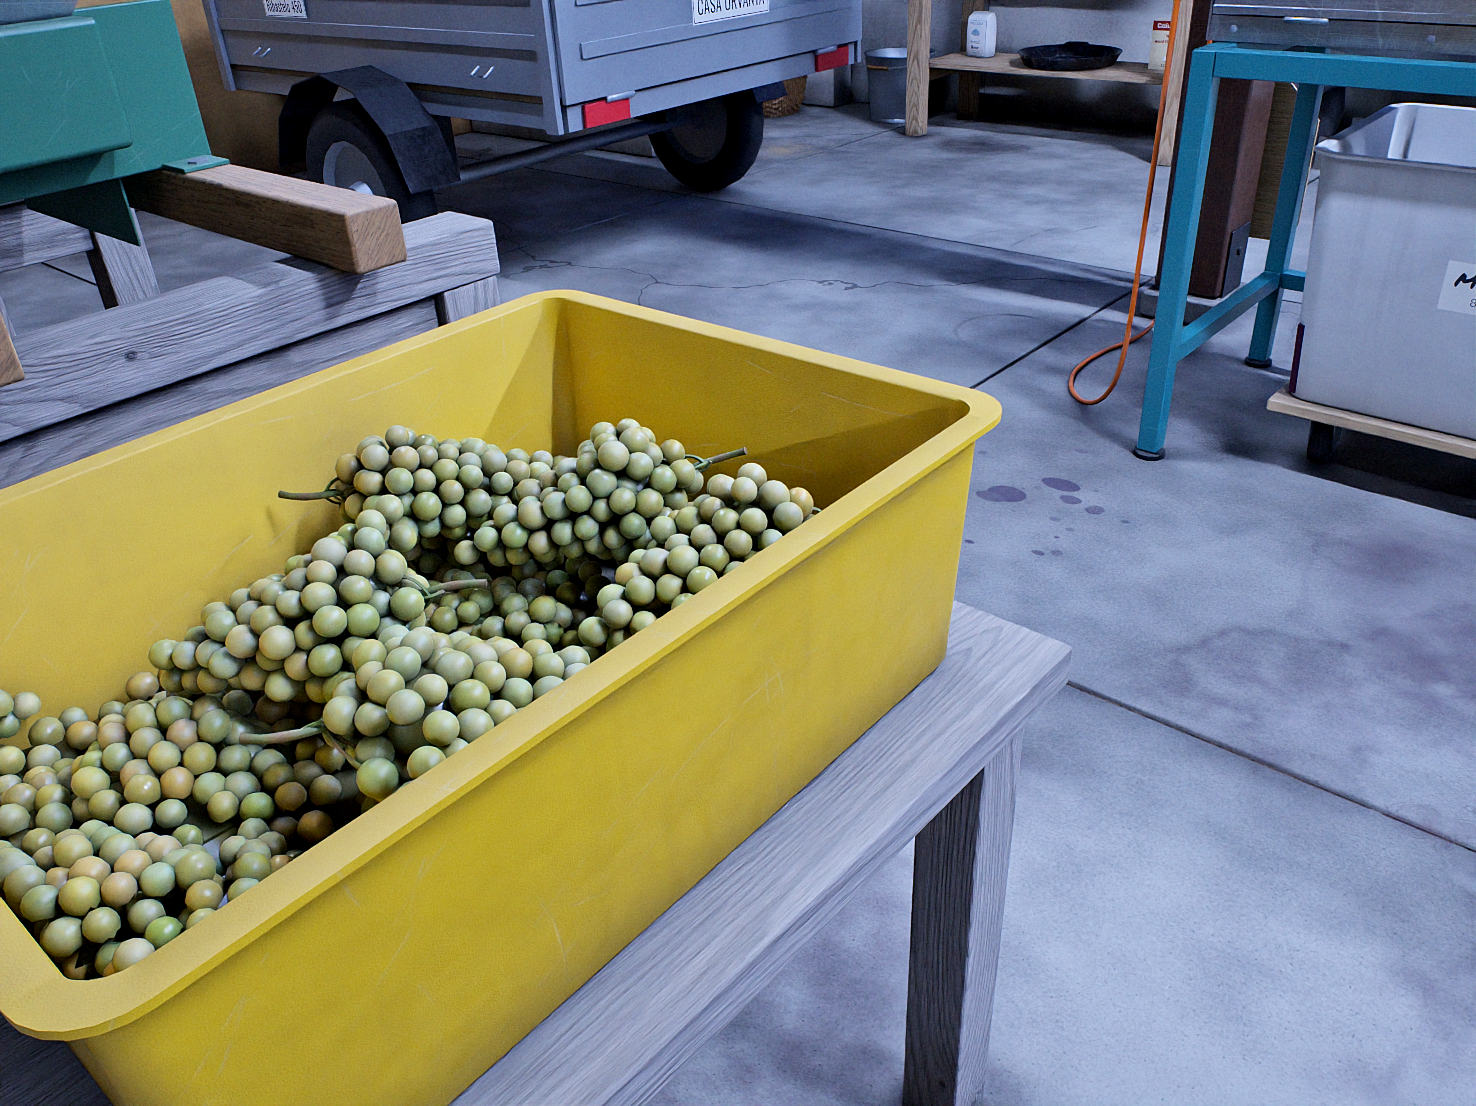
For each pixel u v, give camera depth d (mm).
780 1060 992
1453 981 1021
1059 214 3224
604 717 453
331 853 360
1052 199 3365
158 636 670
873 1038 1006
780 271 2900
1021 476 1891
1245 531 1706
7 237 1305
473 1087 475
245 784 551
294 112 2819
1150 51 3744
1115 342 2376
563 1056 486
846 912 1128
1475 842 1160
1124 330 2432
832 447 708
